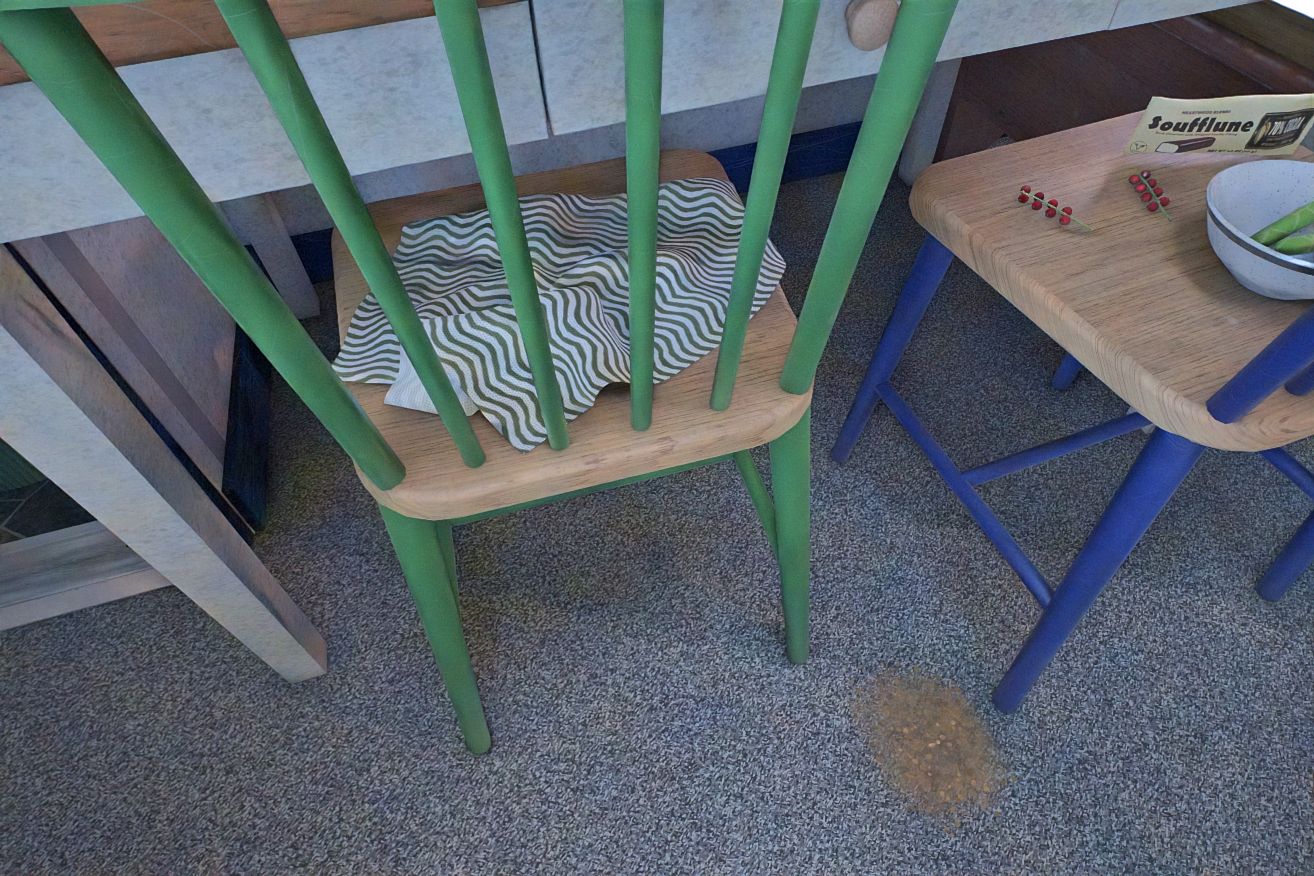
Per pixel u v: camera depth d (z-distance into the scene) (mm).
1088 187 710
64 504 1088
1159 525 990
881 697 861
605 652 909
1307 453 1054
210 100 415
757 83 501
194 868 778
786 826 779
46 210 432
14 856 792
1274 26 860
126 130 273
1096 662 876
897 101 354
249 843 790
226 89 413
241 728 869
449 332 549
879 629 913
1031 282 628
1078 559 676
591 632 927
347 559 1008
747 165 1477
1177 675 863
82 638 950
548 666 901
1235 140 712
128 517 622
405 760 838
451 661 695
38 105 393
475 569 990
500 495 524
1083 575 673
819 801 793
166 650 935
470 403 547
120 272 855
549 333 566
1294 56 849
